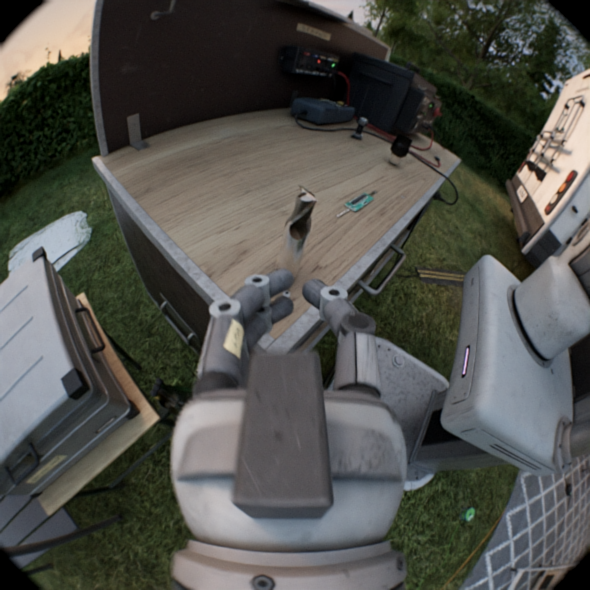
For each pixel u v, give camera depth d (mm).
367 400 68
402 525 617
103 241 1060
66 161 1474
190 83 329
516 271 1865
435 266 1489
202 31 240
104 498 477
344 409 61
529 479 713
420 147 651
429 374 758
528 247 1209
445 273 1462
